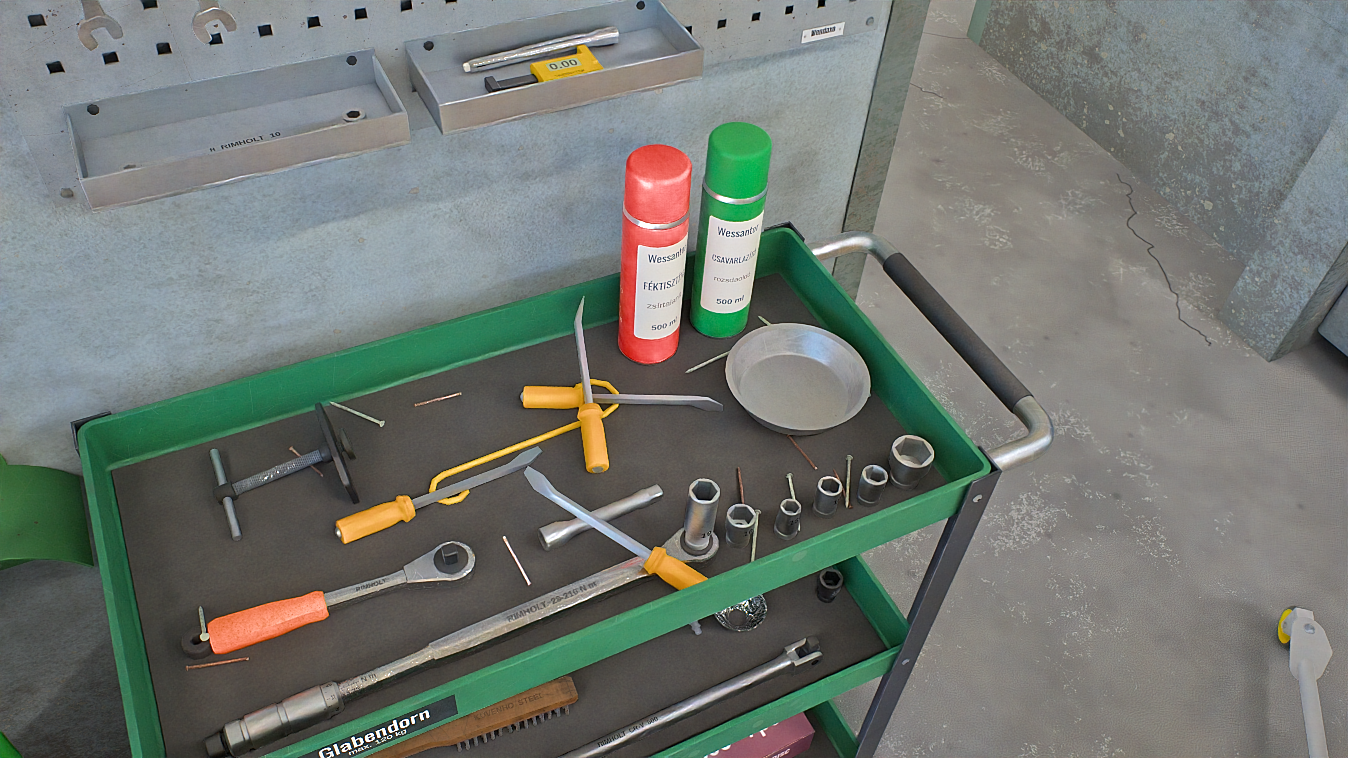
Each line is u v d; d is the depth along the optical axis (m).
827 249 1.275
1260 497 2.132
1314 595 1.986
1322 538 2.074
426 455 1.085
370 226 1.072
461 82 0.949
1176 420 2.256
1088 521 2.068
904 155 2.828
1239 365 2.377
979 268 2.544
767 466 1.101
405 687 0.919
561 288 1.171
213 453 1.053
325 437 1.032
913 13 1.197
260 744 0.863
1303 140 2.381
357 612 0.963
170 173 0.816
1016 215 2.687
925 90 3.042
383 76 0.903
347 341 1.161
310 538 1.012
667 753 1.163
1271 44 2.383
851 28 1.147
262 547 1.002
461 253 1.148
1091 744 1.765
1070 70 2.926
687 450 1.109
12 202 0.896
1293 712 1.826
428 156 1.047
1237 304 2.417
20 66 0.806
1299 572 2.018
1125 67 2.758
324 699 0.880
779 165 1.273
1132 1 2.680
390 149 1.022
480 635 0.932
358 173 1.025
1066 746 1.761
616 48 1.001
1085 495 2.109
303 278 1.079
